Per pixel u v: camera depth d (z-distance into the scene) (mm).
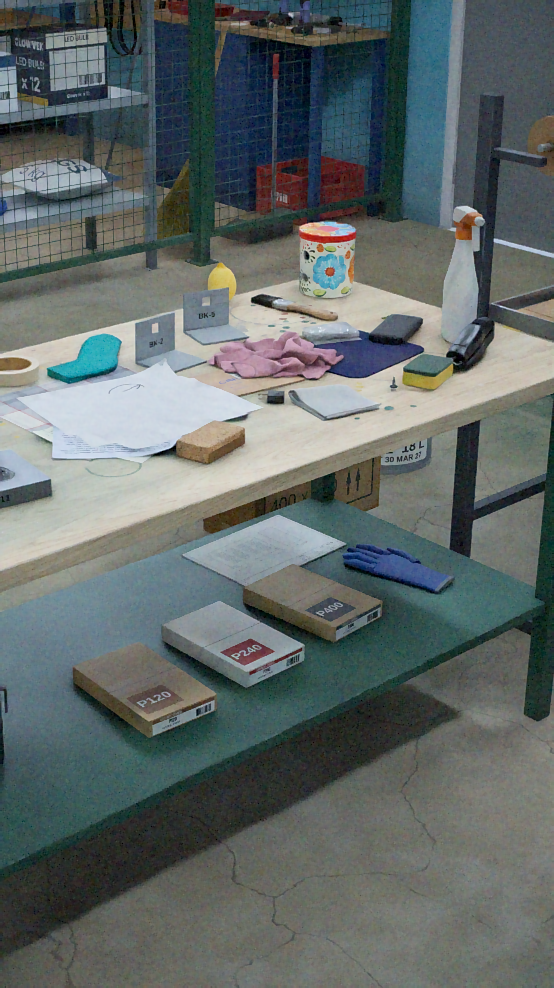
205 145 6296
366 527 3538
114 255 6170
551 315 3538
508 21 6534
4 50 8460
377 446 2638
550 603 3218
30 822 2512
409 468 4538
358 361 2974
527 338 3126
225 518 4082
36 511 2346
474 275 3035
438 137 6955
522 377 2917
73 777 2628
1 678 2915
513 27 6524
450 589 3270
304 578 3228
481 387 2864
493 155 3382
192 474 2481
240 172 7228
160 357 2971
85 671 2875
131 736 2745
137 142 8533
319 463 2552
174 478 2465
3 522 2309
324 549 3425
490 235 3467
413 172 7119
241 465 2517
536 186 6656
